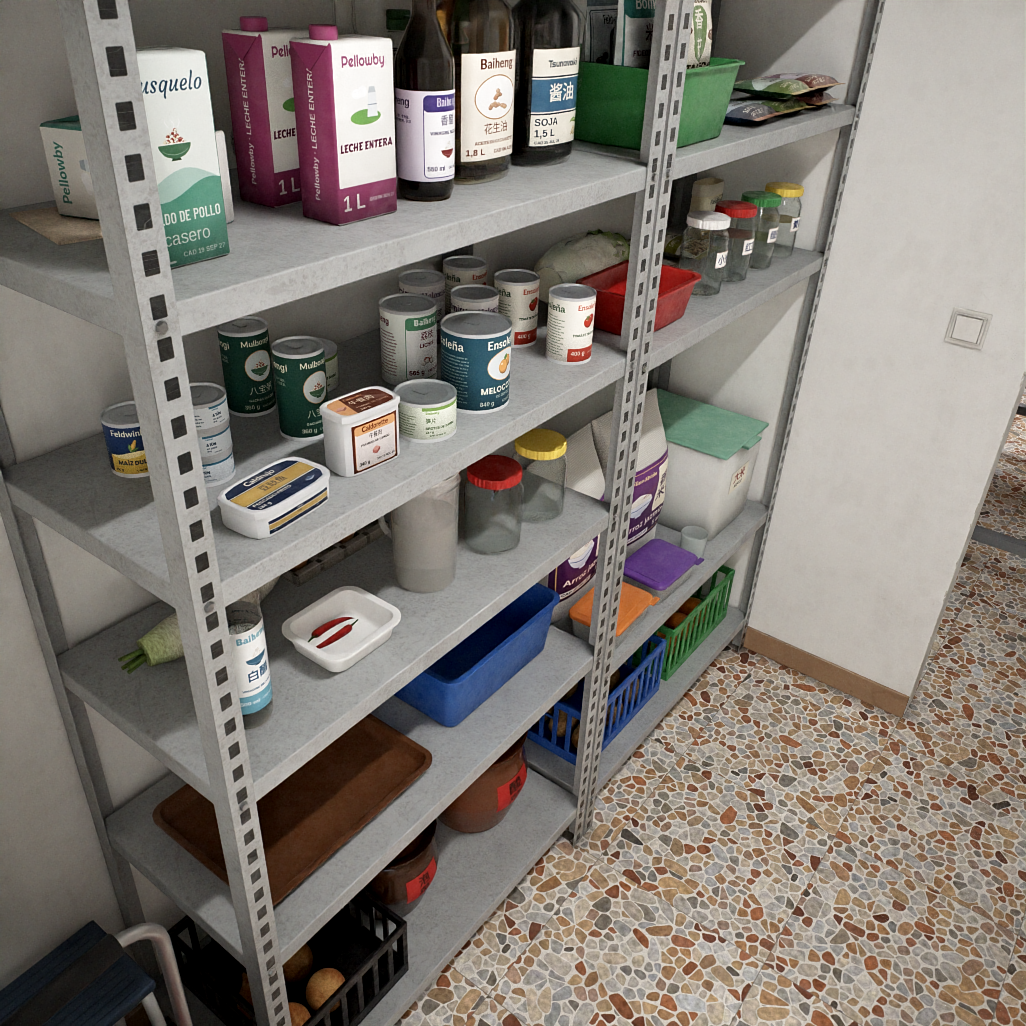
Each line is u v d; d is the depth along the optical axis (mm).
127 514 1051
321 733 1181
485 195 1162
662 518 2406
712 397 2513
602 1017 1806
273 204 1064
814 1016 1823
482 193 1170
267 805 1493
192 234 866
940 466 2209
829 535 2466
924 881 2100
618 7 1417
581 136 1500
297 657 1301
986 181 1911
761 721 2517
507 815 2054
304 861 1406
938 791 2329
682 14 1274
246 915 1195
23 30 995
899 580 2395
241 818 1103
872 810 2269
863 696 2594
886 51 1926
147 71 777
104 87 674
